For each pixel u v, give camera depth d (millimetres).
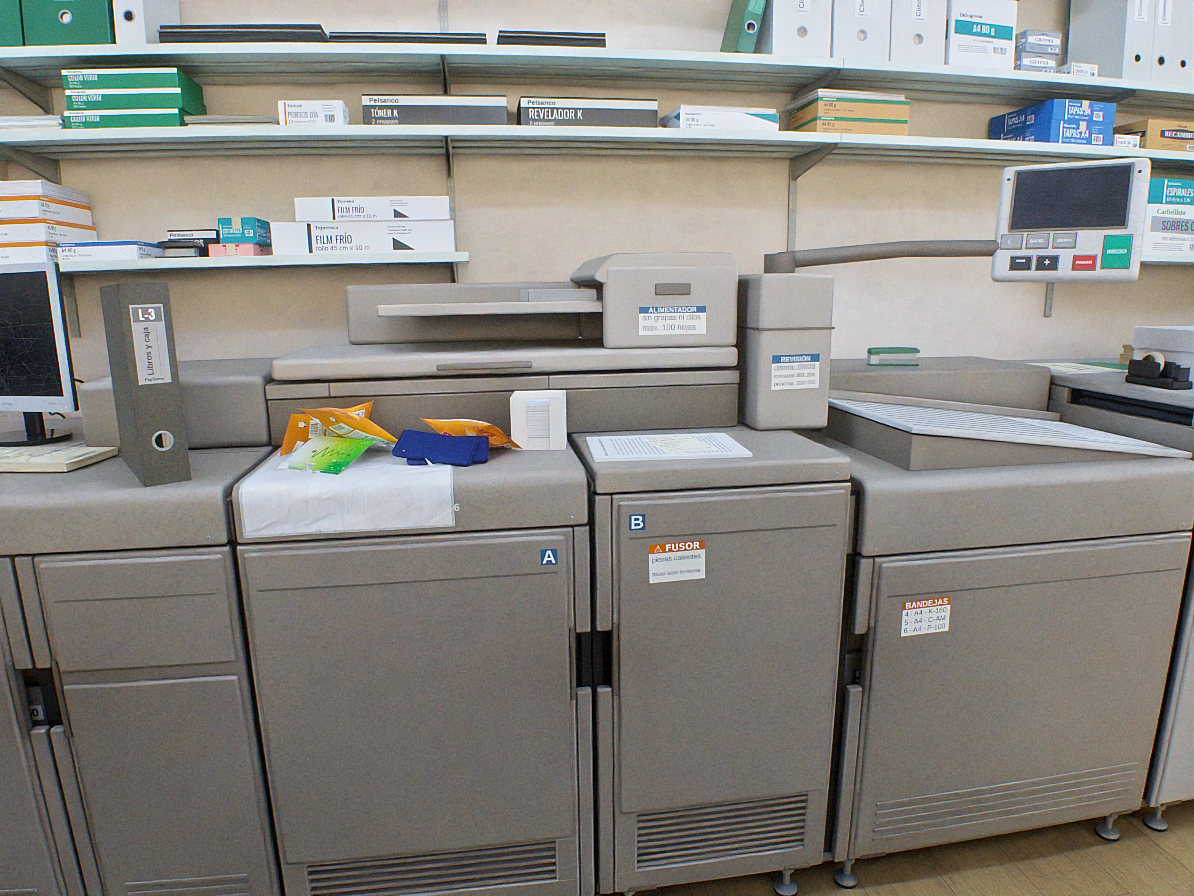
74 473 1361
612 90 2411
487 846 1466
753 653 1453
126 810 1334
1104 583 1547
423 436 1419
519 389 1628
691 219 2535
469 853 1465
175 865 1371
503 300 1951
